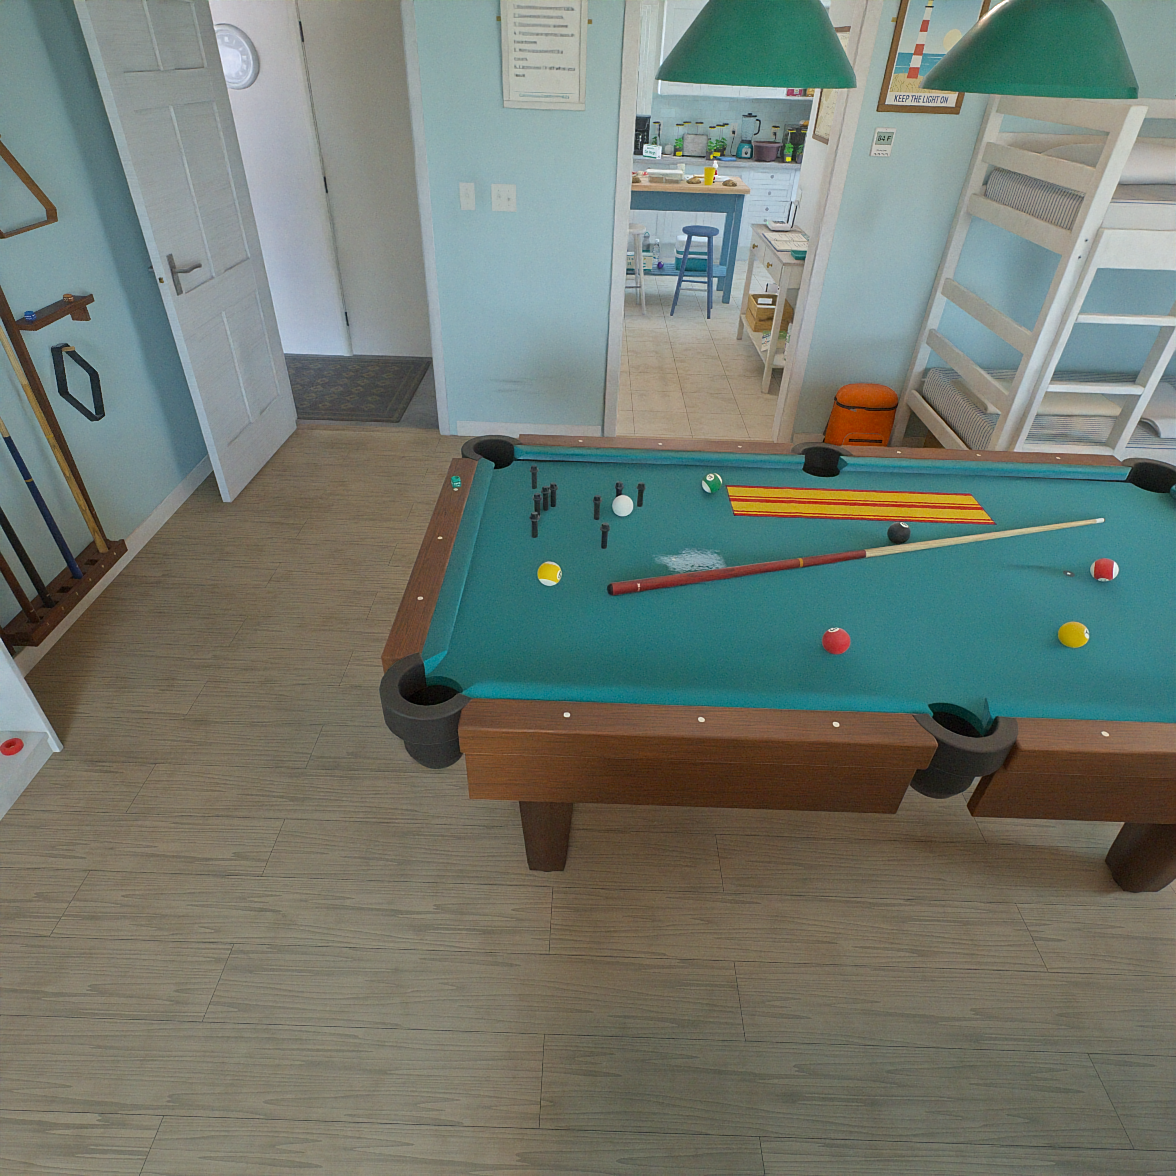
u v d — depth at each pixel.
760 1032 1.669
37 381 2.496
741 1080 1.590
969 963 1.810
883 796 1.447
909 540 1.951
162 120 2.816
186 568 3.045
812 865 2.016
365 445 4.008
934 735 1.338
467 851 2.020
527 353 3.868
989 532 1.996
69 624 2.721
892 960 1.811
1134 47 3.055
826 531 1.976
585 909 1.894
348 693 2.492
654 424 4.340
